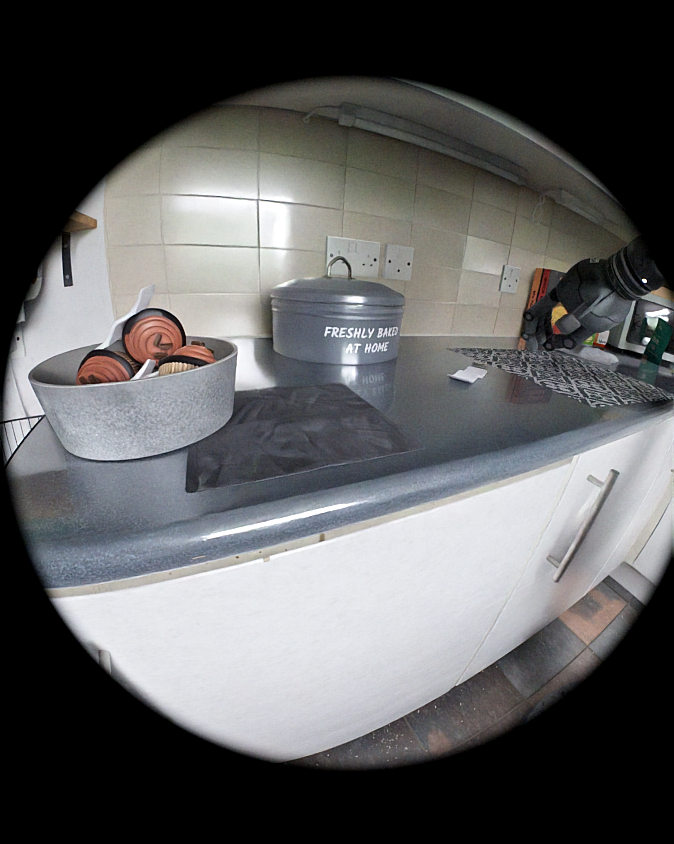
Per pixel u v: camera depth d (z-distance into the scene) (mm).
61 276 510
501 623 584
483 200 816
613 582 1137
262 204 613
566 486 418
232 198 586
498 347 839
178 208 552
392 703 539
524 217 899
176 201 544
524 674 829
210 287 642
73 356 280
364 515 224
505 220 874
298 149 590
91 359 265
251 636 263
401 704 570
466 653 577
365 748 652
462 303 941
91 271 535
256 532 189
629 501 655
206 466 229
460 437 305
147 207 527
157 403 216
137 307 268
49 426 267
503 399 424
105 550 154
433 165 717
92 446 214
